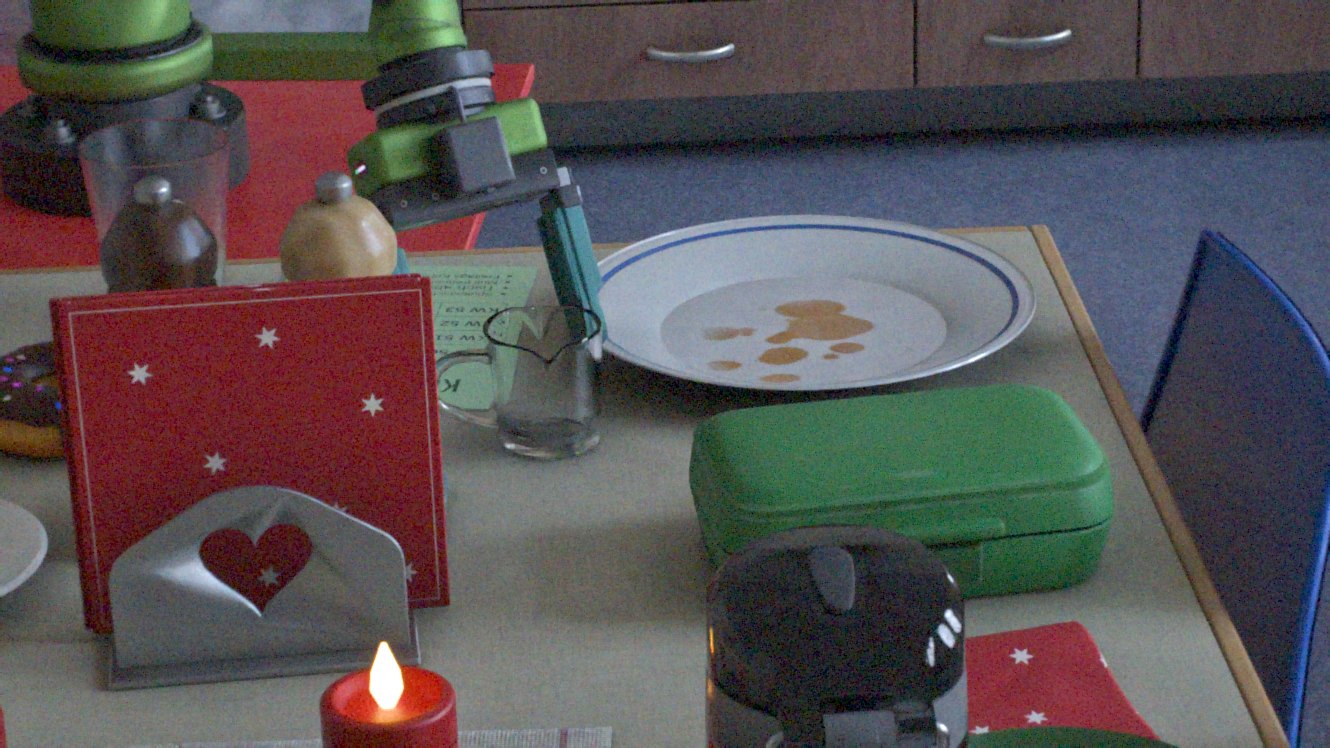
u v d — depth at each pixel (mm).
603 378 1730
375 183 1615
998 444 1481
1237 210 4063
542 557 1529
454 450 1647
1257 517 1657
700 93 4219
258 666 1426
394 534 1457
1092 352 1747
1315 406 1577
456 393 1712
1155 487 1585
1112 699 1381
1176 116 4373
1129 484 1588
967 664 1396
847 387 1649
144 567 1409
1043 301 1817
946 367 1668
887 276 1837
